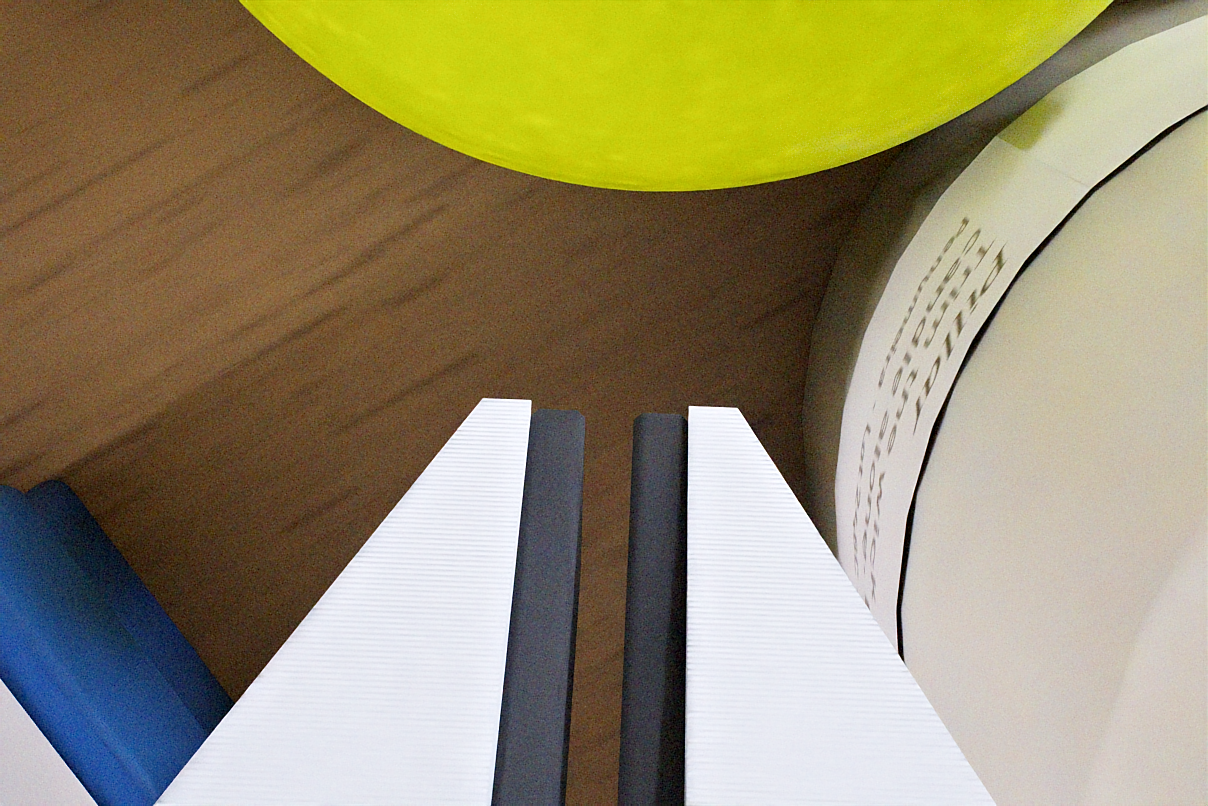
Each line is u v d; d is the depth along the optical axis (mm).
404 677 106
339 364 270
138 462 270
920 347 210
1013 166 219
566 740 113
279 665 106
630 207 268
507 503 118
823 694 106
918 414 201
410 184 268
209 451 270
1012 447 172
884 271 240
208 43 266
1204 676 132
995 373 186
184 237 268
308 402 270
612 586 273
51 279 268
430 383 270
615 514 272
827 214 268
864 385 228
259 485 271
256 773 100
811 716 104
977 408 185
